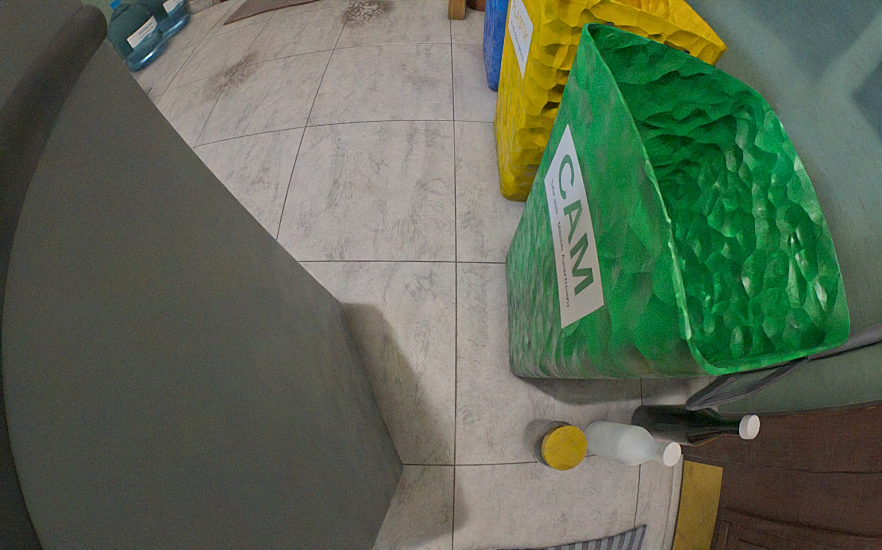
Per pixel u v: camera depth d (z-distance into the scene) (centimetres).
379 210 70.7
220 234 21.1
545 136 48.8
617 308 20.5
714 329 34.1
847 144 15.4
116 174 10.0
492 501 54.3
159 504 7.2
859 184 15.0
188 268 15.6
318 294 47.1
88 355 6.8
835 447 16.0
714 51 23.9
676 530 48.4
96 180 8.5
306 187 72.7
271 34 95.8
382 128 77.6
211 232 19.7
